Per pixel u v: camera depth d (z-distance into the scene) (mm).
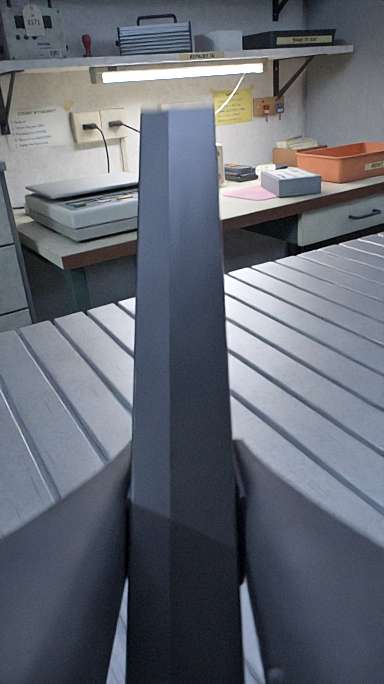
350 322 819
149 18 1551
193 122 136
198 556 94
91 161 1657
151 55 1380
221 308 114
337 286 973
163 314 114
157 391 107
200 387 106
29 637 59
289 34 1633
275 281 1006
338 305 881
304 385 662
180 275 117
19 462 563
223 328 112
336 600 65
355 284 963
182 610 90
